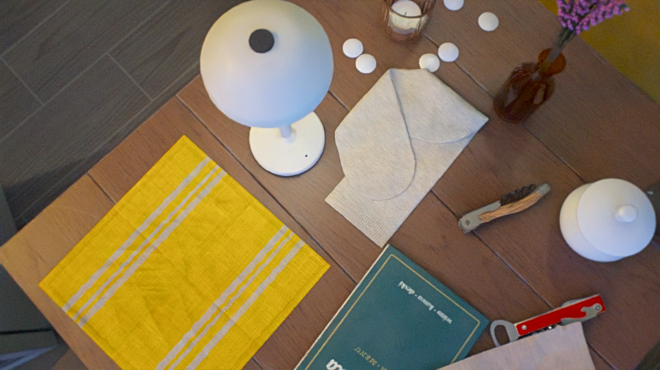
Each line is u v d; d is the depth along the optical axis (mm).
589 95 644
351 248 607
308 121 621
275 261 603
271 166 611
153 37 1474
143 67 1455
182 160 627
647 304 593
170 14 1488
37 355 1275
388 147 626
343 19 666
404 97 641
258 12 405
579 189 575
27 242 609
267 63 395
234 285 597
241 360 581
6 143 1412
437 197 621
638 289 597
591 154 629
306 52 404
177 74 1451
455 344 578
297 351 584
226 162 628
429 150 628
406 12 639
